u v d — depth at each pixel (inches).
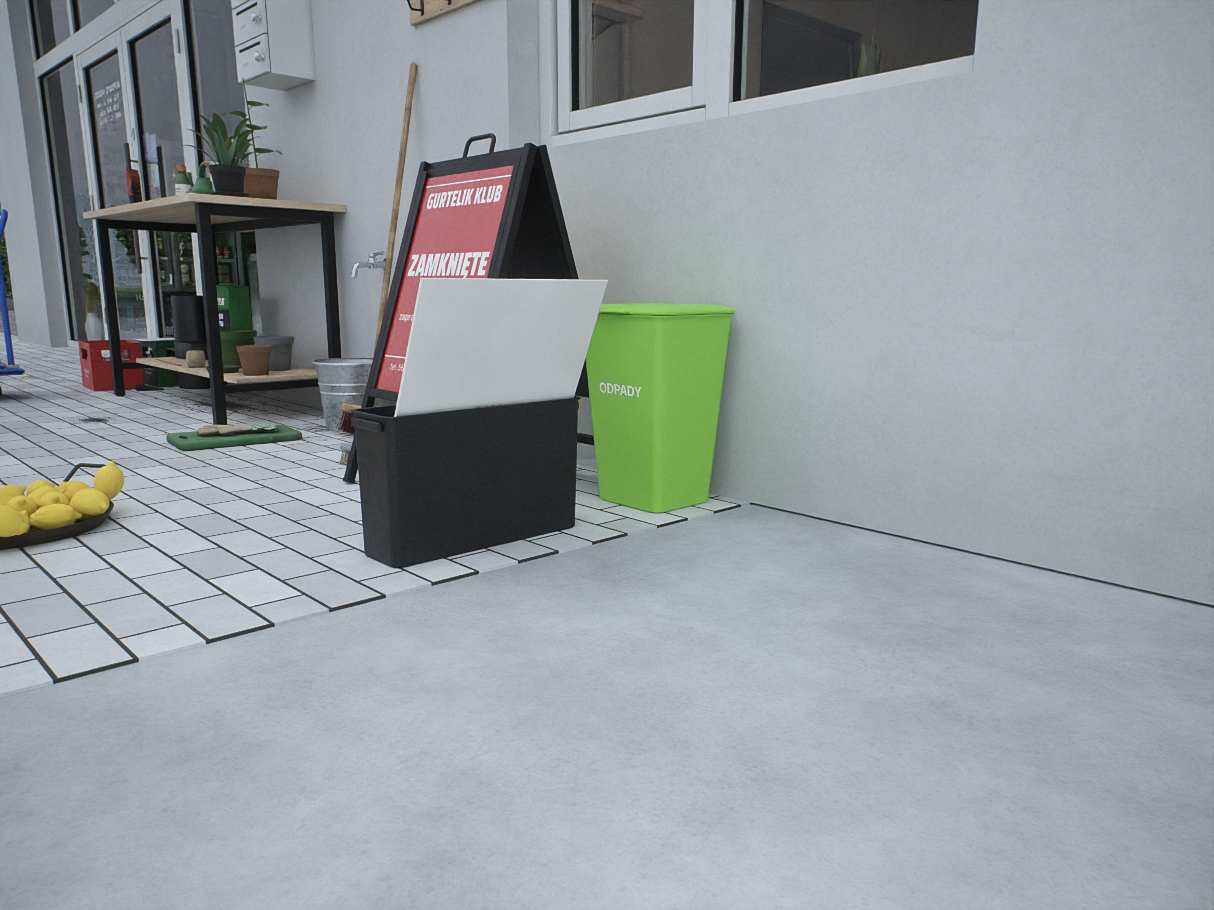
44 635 56.00
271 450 117.86
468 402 70.44
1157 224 61.64
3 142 310.91
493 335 68.42
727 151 87.18
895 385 77.09
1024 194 67.60
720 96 92.87
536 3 111.69
